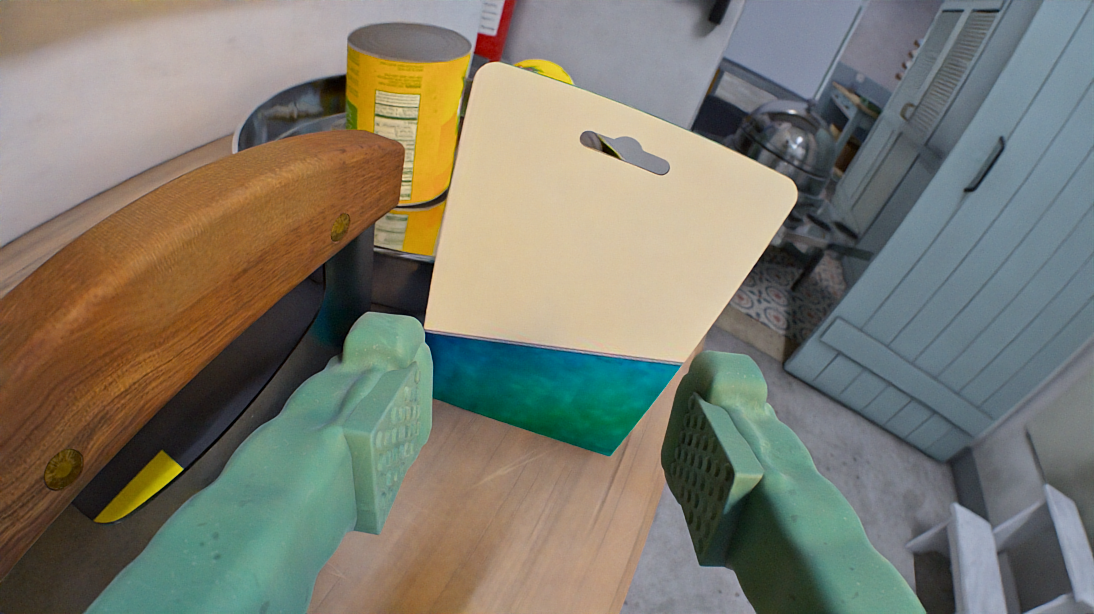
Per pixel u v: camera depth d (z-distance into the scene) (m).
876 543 1.256
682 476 0.093
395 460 0.082
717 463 0.077
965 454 1.576
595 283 0.153
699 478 0.083
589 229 0.140
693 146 0.117
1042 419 1.210
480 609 0.152
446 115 0.272
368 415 0.074
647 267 0.145
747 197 0.123
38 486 0.051
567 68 1.508
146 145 0.262
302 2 0.319
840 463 1.475
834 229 1.749
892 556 1.230
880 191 2.634
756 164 0.116
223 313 0.089
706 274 0.142
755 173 0.118
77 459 0.059
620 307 0.157
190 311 0.079
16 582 0.054
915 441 1.624
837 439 1.559
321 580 0.143
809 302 2.218
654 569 1.061
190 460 0.154
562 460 0.207
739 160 0.117
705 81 1.348
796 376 1.754
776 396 1.634
